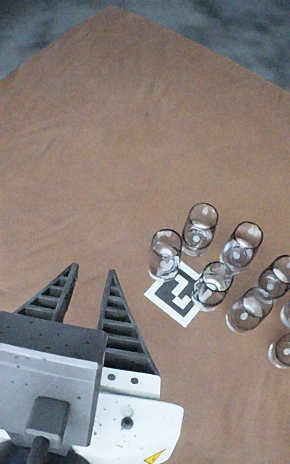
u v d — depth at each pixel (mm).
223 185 672
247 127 729
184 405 523
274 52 1935
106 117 724
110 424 174
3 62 1830
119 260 609
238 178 679
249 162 695
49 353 125
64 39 822
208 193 664
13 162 676
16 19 1994
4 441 157
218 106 748
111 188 660
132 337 234
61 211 639
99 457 160
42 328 138
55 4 2058
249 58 1897
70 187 659
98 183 664
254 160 697
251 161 696
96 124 717
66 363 124
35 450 105
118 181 667
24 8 2043
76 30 837
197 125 724
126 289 590
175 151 697
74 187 659
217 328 571
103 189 659
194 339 563
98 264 605
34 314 242
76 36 827
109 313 254
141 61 794
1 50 1872
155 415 183
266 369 547
